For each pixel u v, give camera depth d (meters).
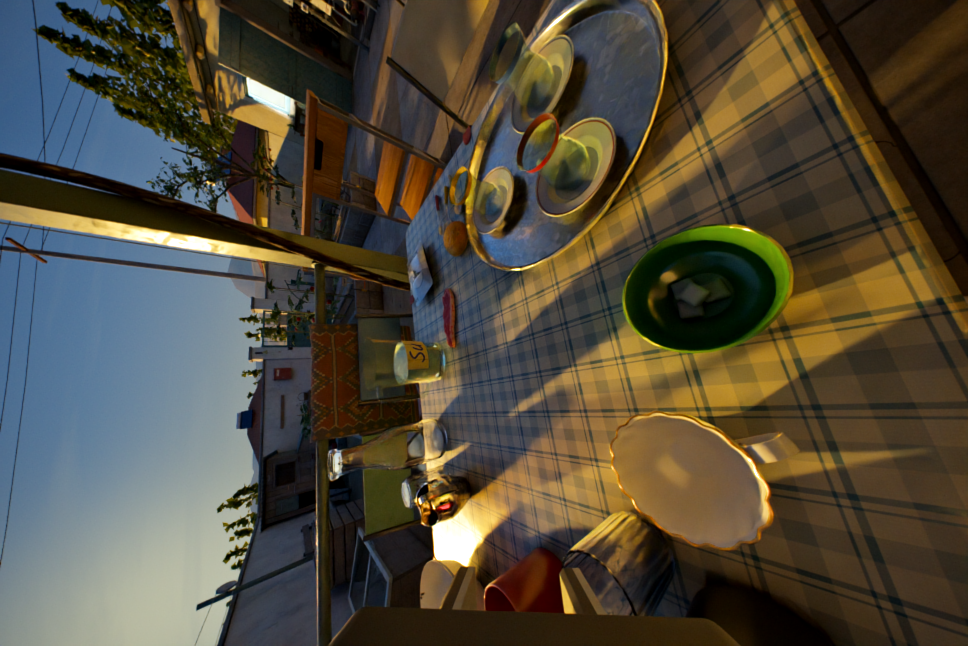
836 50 0.593
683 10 0.243
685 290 0.217
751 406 0.205
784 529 0.190
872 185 0.163
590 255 0.316
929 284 0.148
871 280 0.163
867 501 0.163
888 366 0.158
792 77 0.190
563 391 0.345
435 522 0.477
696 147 0.234
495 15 1.596
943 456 0.144
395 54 0.724
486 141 0.480
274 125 5.949
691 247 0.219
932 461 0.147
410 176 2.053
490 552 0.466
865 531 0.164
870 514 0.162
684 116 0.242
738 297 0.205
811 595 0.180
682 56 0.243
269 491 4.951
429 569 0.531
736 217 0.213
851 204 0.169
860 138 0.167
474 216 0.485
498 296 0.455
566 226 0.341
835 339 0.173
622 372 0.284
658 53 0.256
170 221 0.829
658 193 0.258
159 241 0.857
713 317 0.218
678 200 0.245
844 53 0.586
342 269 1.113
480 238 0.495
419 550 2.264
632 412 0.276
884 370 0.159
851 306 0.169
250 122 5.822
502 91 0.426
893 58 0.536
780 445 0.149
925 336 0.149
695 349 0.199
